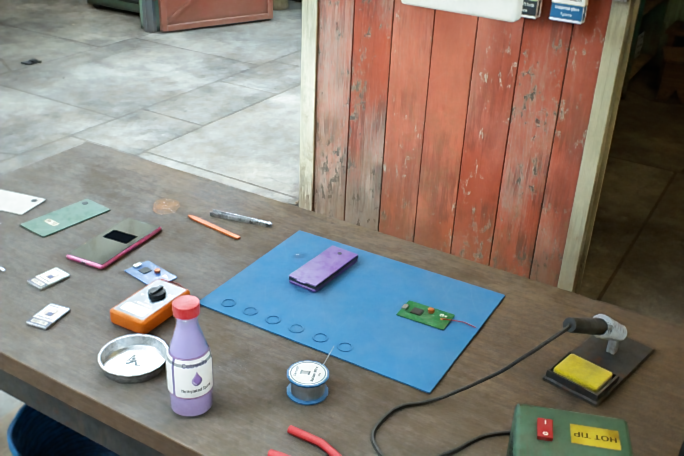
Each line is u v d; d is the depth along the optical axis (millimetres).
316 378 998
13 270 1251
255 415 978
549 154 2443
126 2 5955
